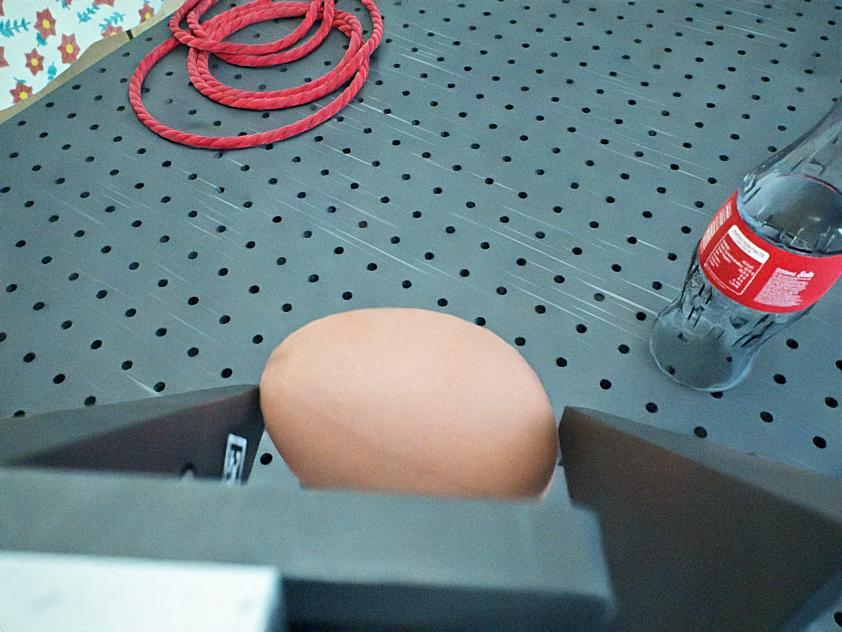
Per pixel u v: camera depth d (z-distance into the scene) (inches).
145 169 16.04
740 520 2.68
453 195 15.22
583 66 18.35
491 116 16.92
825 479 2.90
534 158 15.91
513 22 19.67
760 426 11.55
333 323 5.30
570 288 13.49
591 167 15.66
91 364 12.70
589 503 4.84
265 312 13.34
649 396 11.96
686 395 11.95
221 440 4.50
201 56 18.35
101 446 2.74
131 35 33.50
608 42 18.76
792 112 16.66
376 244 14.37
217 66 18.67
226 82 18.11
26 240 14.72
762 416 11.89
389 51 18.80
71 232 14.83
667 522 3.41
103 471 2.77
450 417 4.84
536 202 15.01
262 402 5.27
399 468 4.78
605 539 4.41
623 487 4.12
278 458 11.43
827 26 18.90
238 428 4.93
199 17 19.75
